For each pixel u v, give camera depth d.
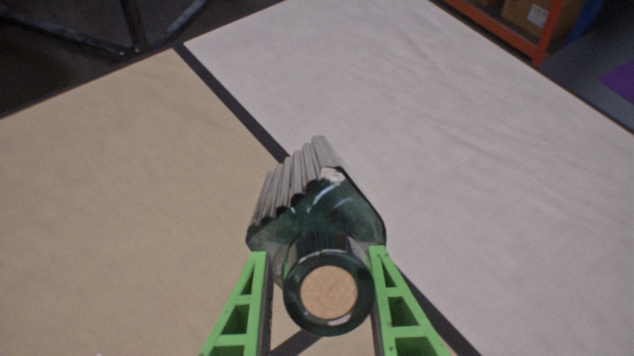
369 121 0.747
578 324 0.562
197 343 0.546
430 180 0.682
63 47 2.215
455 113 0.758
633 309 0.573
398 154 0.709
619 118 1.500
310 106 0.765
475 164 0.699
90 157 0.702
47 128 0.734
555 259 0.611
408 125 0.743
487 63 0.828
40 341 0.546
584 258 0.612
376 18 0.899
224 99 0.773
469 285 0.589
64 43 2.232
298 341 0.548
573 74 1.617
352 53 0.841
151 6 2.403
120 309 0.568
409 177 0.685
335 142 0.722
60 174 0.683
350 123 0.744
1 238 0.622
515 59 0.835
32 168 0.689
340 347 0.545
